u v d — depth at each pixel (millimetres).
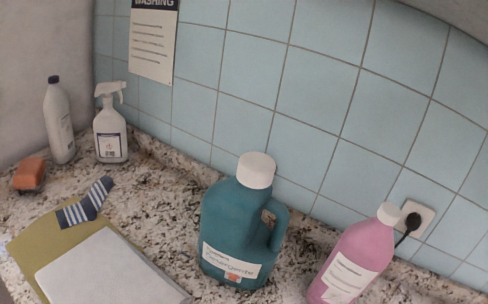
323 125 537
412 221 464
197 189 779
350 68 459
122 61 800
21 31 580
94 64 901
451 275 459
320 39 467
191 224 663
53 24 679
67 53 786
